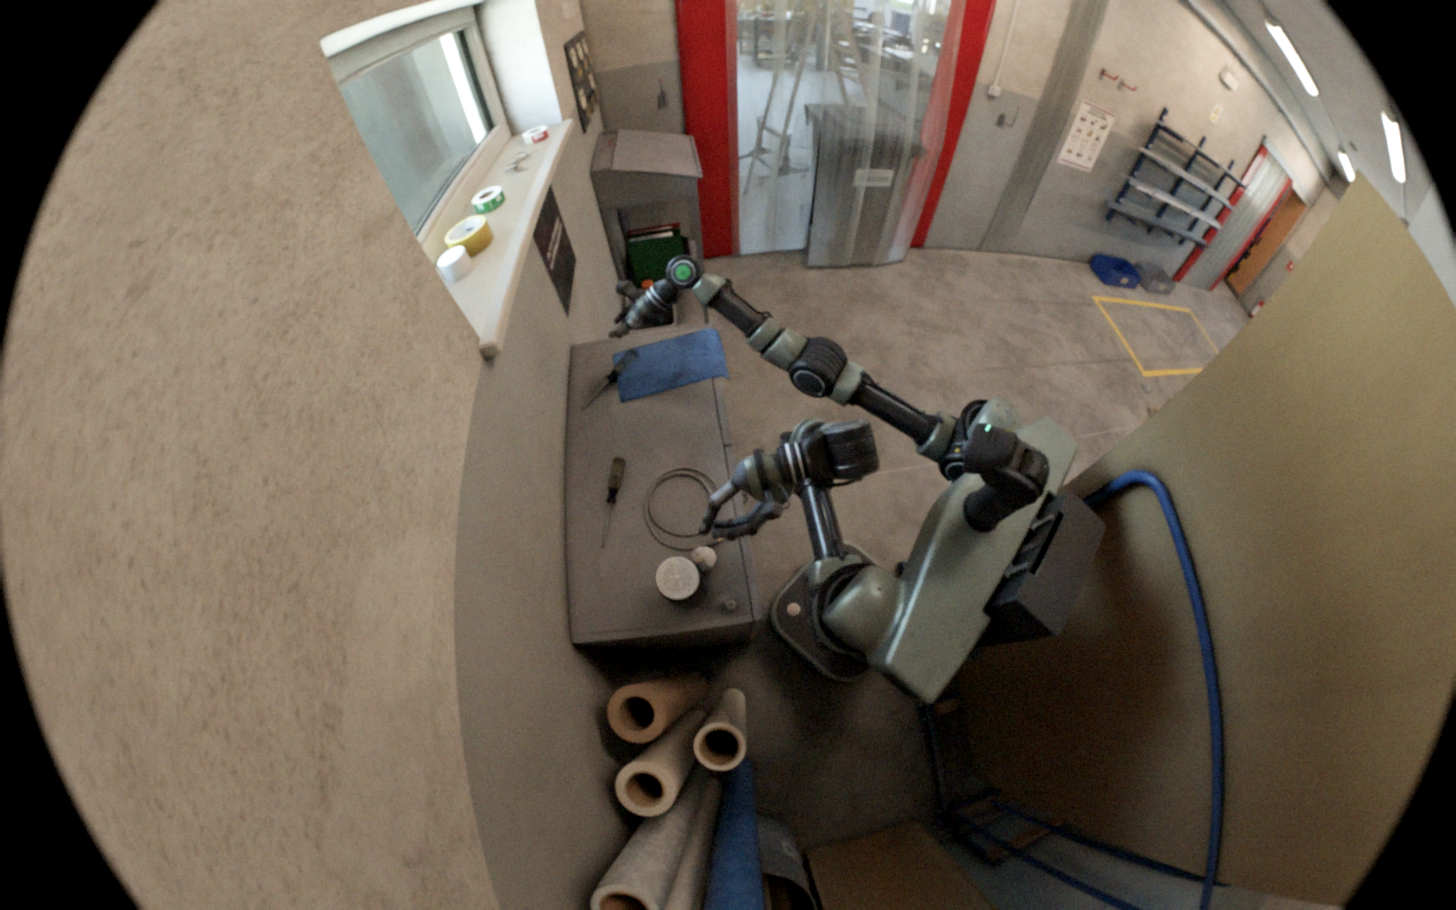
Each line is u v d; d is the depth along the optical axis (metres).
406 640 0.334
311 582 0.226
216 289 0.127
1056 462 0.632
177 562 0.096
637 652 1.319
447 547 0.453
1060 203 2.457
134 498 0.065
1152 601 0.569
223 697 0.104
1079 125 1.765
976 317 2.610
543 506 0.800
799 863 1.078
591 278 1.437
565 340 1.076
